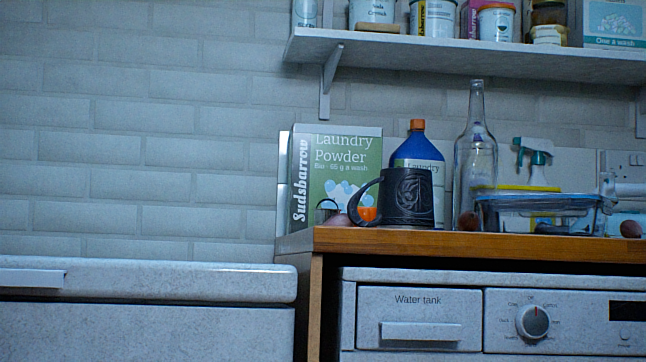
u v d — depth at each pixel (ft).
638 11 6.085
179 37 6.168
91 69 6.044
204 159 6.099
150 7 6.159
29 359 3.878
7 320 3.881
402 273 4.185
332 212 5.193
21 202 5.885
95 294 3.946
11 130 5.924
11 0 6.010
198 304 4.079
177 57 6.143
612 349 4.298
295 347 4.608
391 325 4.059
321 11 6.344
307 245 4.323
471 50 5.704
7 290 3.887
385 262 6.219
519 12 6.565
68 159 5.959
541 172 6.258
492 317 4.223
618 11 6.055
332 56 5.865
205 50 6.177
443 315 4.188
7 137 5.914
